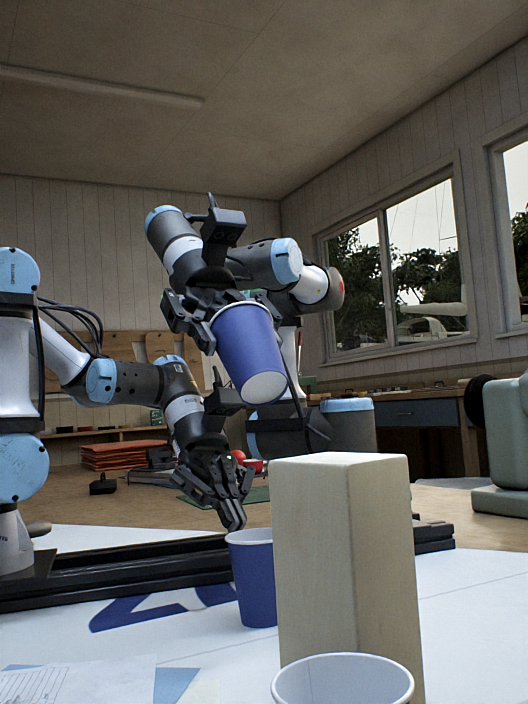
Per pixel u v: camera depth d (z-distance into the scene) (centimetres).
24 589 83.2
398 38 354.2
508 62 372.7
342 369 536.5
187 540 102.5
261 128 458.3
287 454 106.4
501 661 57.2
